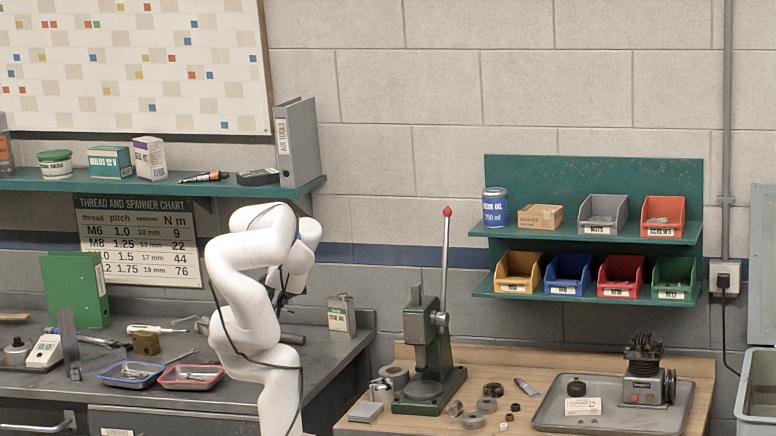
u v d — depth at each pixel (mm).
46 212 3737
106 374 3229
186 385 3148
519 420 3173
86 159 3648
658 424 3117
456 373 3405
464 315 3540
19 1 3484
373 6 3304
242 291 2509
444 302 3229
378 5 3300
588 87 3247
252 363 2647
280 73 3425
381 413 3238
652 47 3176
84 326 3654
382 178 3459
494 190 3267
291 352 2662
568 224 3282
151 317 3738
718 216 3282
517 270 3433
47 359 3324
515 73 3278
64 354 3266
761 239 3231
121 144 3606
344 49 3365
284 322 3652
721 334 3387
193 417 3131
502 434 3095
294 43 3387
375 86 3376
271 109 3439
